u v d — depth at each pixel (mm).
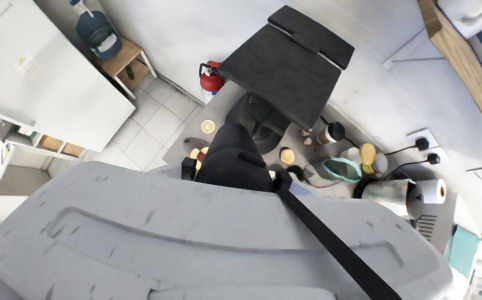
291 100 243
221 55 731
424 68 236
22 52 365
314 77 259
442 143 310
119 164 1340
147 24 833
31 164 1029
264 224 62
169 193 69
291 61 263
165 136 1439
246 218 63
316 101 247
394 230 60
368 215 72
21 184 807
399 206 347
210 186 81
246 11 444
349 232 60
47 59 501
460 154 271
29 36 357
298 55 269
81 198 50
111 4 816
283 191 87
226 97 583
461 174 297
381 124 460
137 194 63
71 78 693
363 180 538
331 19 316
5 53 293
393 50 267
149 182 72
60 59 568
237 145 151
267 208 71
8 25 246
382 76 339
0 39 244
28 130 694
